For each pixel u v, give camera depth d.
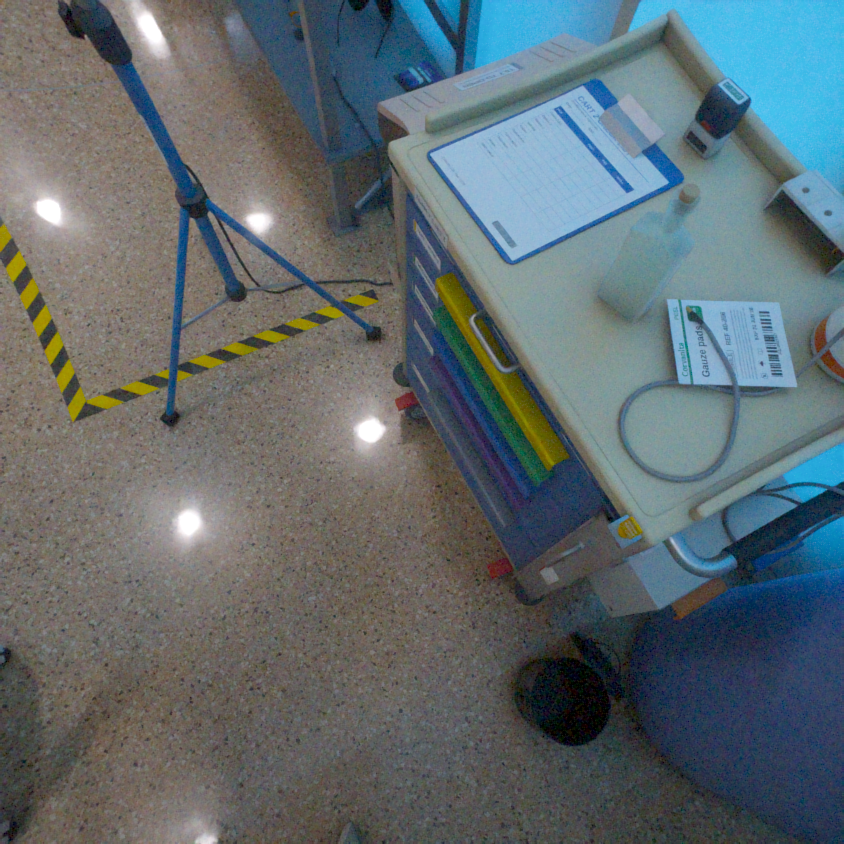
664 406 0.703
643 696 1.334
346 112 1.614
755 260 0.787
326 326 1.720
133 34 2.053
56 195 1.822
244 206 1.855
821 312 0.762
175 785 1.296
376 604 1.449
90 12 0.921
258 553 1.478
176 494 1.520
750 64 0.976
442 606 1.456
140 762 1.308
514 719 1.375
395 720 1.361
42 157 1.863
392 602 1.453
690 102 0.880
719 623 1.094
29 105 1.920
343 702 1.368
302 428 1.603
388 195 1.896
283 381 1.650
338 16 1.680
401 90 1.654
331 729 1.347
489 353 0.773
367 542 1.502
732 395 0.713
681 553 0.706
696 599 0.916
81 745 1.316
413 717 1.365
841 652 0.758
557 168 0.821
